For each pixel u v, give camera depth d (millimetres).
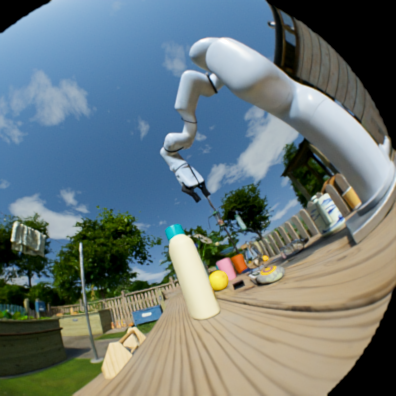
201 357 65
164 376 53
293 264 210
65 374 827
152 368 66
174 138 518
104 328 3285
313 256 164
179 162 584
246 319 98
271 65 101
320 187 7498
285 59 627
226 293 284
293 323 51
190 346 88
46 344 1170
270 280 173
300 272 137
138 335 674
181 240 203
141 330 2770
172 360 72
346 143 73
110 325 3646
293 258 279
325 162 1424
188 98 409
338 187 1347
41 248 1316
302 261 185
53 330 1388
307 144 1660
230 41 119
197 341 94
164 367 64
